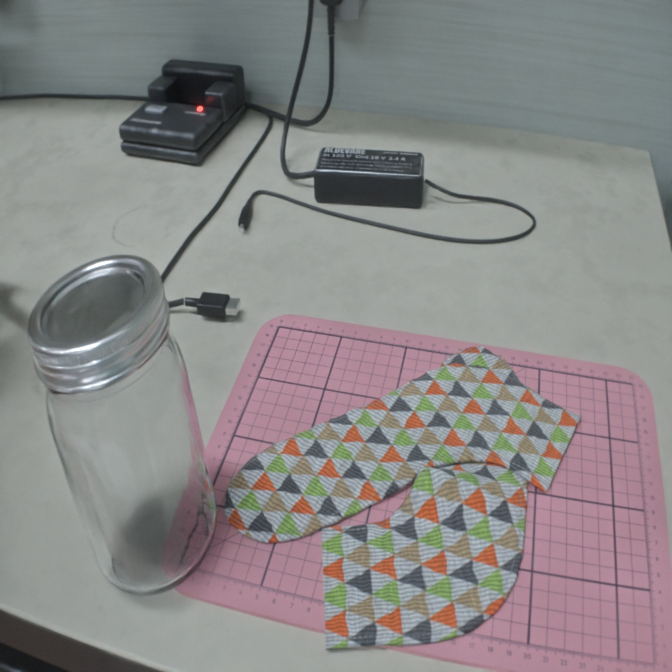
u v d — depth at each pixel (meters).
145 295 0.338
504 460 0.448
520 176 0.725
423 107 0.822
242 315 0.574
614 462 0.451
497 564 0.398
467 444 0.459
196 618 0.386
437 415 0.478
